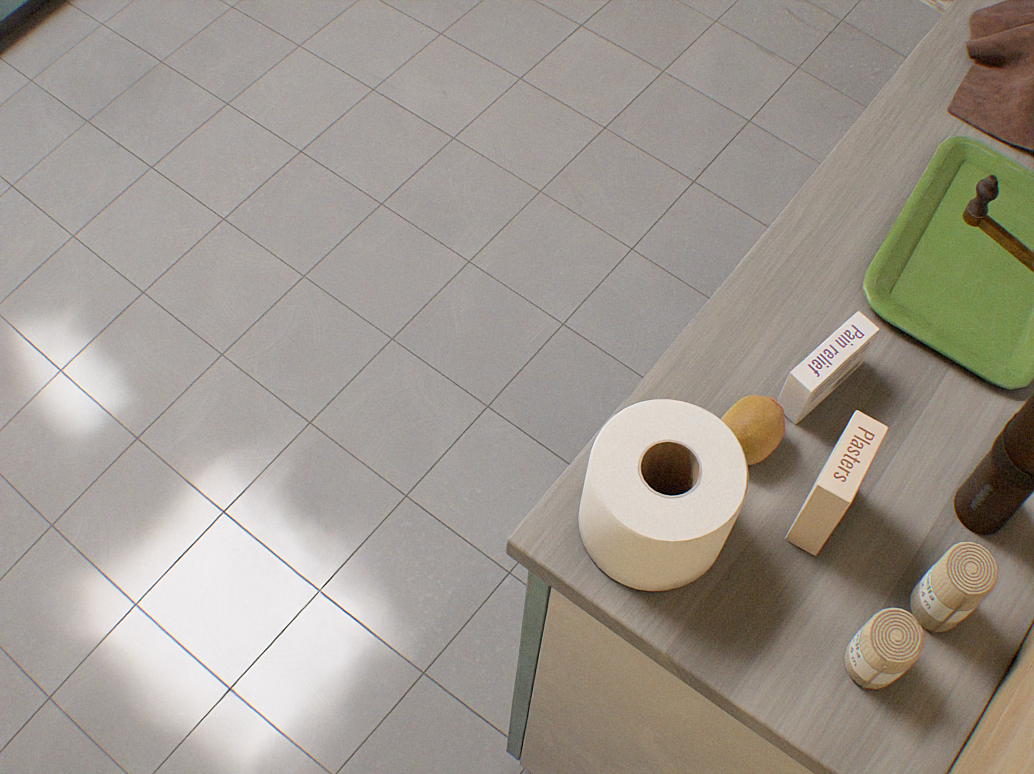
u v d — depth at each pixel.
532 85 2.272
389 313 2.002
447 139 2.195
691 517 0.818
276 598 1.748
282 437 1.880
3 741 1.608
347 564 1.780
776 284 1.035
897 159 1.116
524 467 1.872
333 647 1.715
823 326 1.015
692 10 2.402
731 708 0.860
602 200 2.138
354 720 1.663
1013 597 0.896
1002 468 0.844
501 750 1.650
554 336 1.992
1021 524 0.928
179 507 1.813
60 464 1.838
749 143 2.223
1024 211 1.089
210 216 2.090
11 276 2.014
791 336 1.009
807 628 0.880
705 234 2.110
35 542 1.770
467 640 1.730
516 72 2.288
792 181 2.182
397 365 1.953
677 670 0.874
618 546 0.842
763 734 0.858
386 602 1.754
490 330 1.993
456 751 1.647
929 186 1.085
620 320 2.013
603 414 1.923
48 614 1.713
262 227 2.081
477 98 2.250
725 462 0.840
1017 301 1.034
